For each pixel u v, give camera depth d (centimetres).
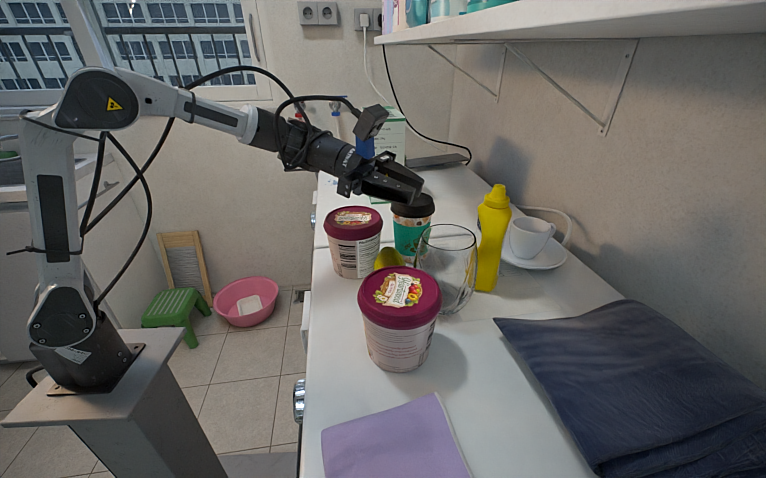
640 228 62.7
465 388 42.6
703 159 51.0
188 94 40.7
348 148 49.5
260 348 155.6
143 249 162.7
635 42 60.2
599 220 72.5
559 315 54.0
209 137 148.0
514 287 60.4
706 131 50.3
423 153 166.3
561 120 81.9
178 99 40.1
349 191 45.0
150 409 52.2
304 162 53.4
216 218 168.4
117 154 146.1
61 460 113.8
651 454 31.5
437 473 33.1
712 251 50.8
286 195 167.4
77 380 46.0
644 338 42.0
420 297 41.5
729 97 47.0
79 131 35.5
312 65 139.2
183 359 150.6
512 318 48.6
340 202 94.8
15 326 133.0
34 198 35.4
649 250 61.3
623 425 32.7
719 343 50.9
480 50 121.7
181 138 146.5
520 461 35.0
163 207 161.5
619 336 42.8
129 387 46.8
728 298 49.2
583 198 76.7
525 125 97.3
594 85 70.8
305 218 175.6
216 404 131.2
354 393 42.2
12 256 117.8
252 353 153.1
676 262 56.5
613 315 47.2
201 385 138.8
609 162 68.6
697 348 40.2
